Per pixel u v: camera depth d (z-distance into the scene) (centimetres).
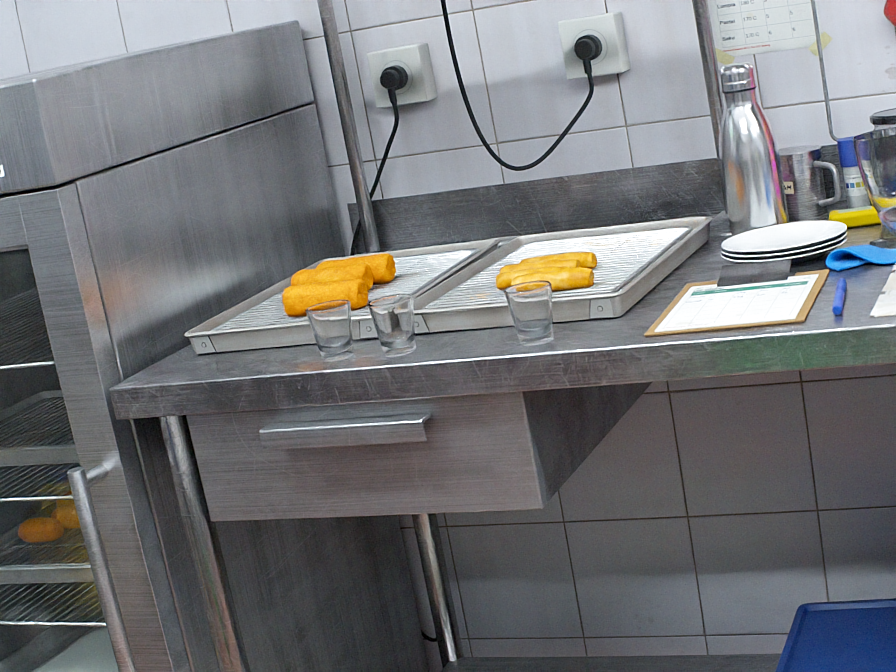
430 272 209.1
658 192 229.0
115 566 197.4
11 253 262.6
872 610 221.6
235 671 196.8
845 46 215.7
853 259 180.0
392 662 254.0
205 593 194.6
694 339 159.9
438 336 182.3
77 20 259.2
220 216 217.5
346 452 180.1
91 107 192.0
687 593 247.4
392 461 178.2
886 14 208.6
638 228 212.9
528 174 238.0
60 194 185.5
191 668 202.7
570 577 254.2
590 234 215.7
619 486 246.7
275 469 184.2
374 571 250.9
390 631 254.3
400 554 259.8
